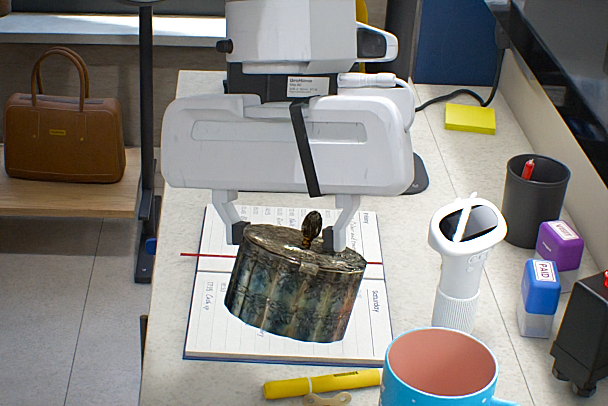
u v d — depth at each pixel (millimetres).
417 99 1604
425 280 1155
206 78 1632
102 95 2810
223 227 1217
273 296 751
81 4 2763
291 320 753
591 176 1226
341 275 753
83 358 2171
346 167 757
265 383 960
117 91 2806
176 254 1175
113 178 2463
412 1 1247
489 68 1651
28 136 2400
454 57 1639
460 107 1561
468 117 1530
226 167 791
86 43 2653
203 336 1029
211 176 796
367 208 1292
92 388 2087
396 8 1250
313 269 740
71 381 2102
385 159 746
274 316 752
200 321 1051
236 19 750
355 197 774
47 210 2363
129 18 2752
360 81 757
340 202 770
